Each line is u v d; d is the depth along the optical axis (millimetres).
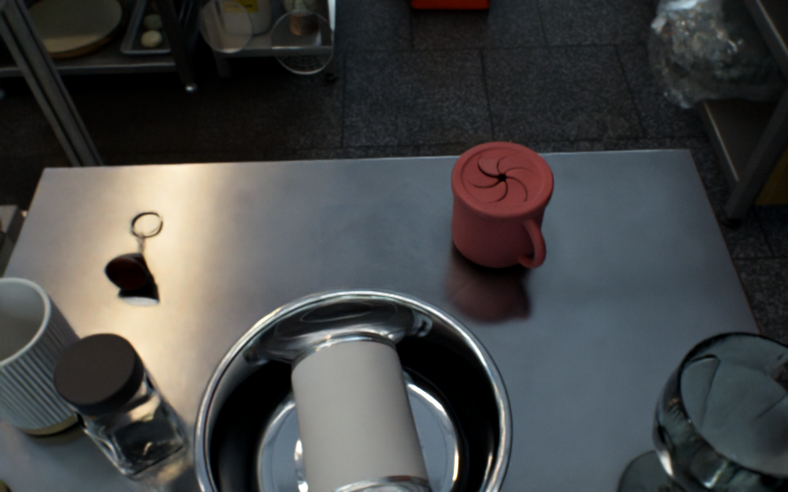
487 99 1997
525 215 566
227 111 1984
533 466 525
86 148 1400
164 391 567
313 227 667
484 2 2226
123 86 2056
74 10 2068
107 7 2074
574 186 693
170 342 594
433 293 620
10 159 1883
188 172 713
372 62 2105
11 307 526
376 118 1957
